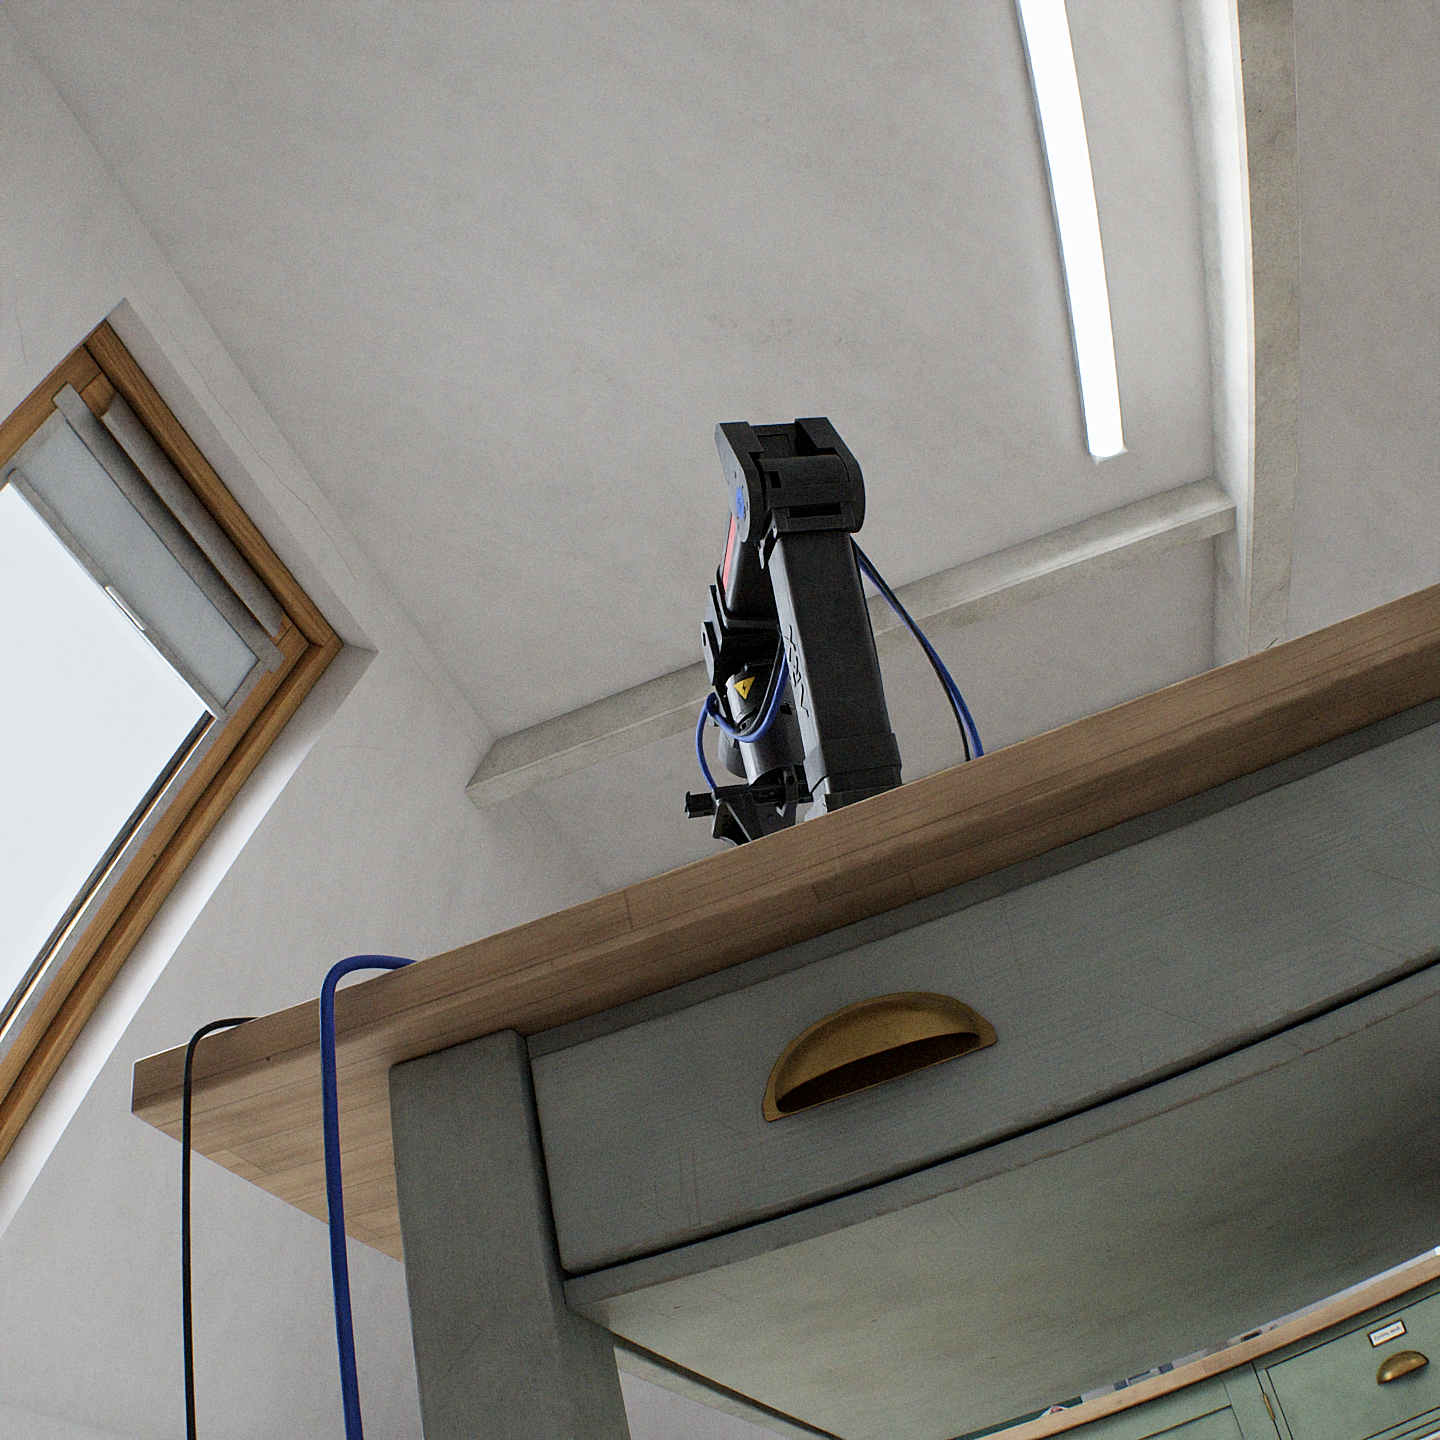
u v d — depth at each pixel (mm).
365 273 1594
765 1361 634
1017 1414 1063
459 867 2362
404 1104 552
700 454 1971
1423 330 2032
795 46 1466
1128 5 1477
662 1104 524
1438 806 489
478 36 1368
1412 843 483
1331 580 2543
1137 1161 503
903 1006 495
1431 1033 486
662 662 2315
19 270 1303
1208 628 2580
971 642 2456
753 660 1075
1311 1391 1817
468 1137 532
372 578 1998
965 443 2064
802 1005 532
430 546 1990
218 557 1806
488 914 2472
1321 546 2450
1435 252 1892
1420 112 1663
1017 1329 725
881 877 534
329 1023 520
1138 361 1991
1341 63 1582
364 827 2112
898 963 530
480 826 2392
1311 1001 460
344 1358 423
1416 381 2130
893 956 533
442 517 1952
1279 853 502
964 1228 515
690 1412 2622
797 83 1510
